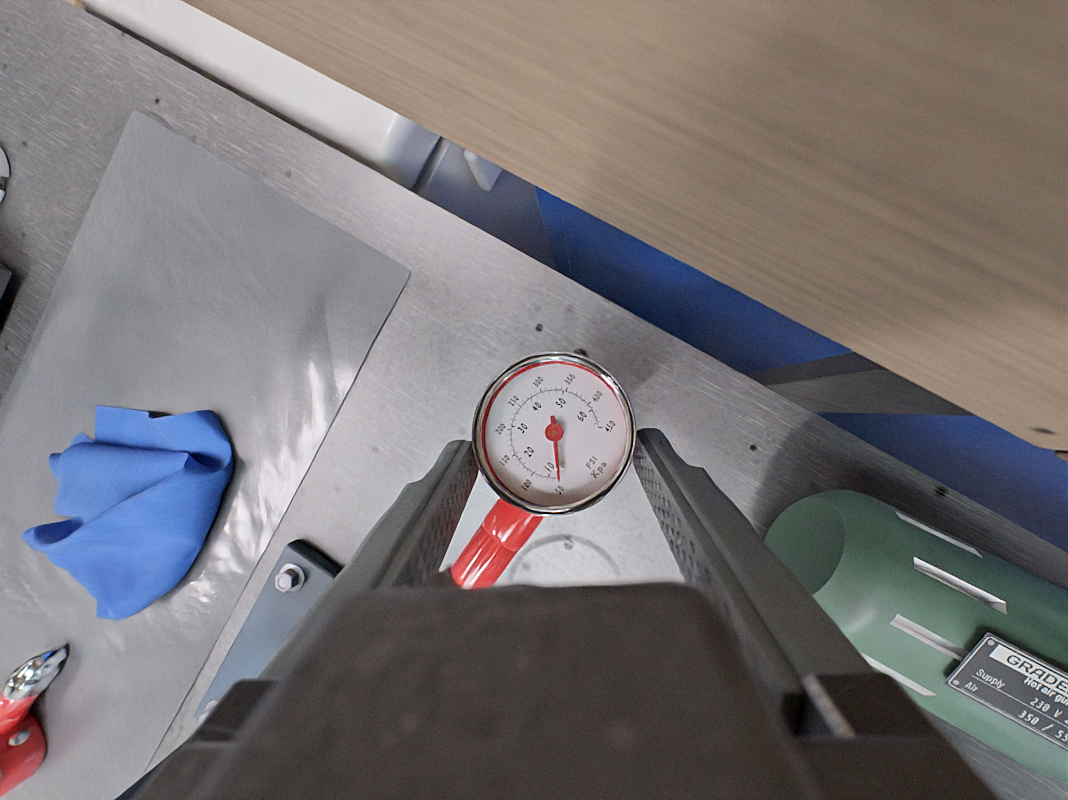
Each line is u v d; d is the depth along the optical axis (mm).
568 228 410
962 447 374
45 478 271
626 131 58
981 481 428
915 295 56
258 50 353
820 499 163
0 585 279
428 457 226
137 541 245
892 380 117
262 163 241
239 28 102
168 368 253
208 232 247
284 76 349
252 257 242
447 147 394
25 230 272
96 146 261
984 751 183
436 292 224
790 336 357
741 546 72
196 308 249
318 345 235
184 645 253
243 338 244
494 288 218
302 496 239
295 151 237
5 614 278
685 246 80
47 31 266
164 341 253
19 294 273
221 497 243
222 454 243
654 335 204
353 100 339
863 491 190
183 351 251
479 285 219
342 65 89
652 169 63
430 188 405
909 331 65
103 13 391
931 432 381
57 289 267
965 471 426
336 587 71
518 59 57
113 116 258
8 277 263
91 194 262
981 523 182
